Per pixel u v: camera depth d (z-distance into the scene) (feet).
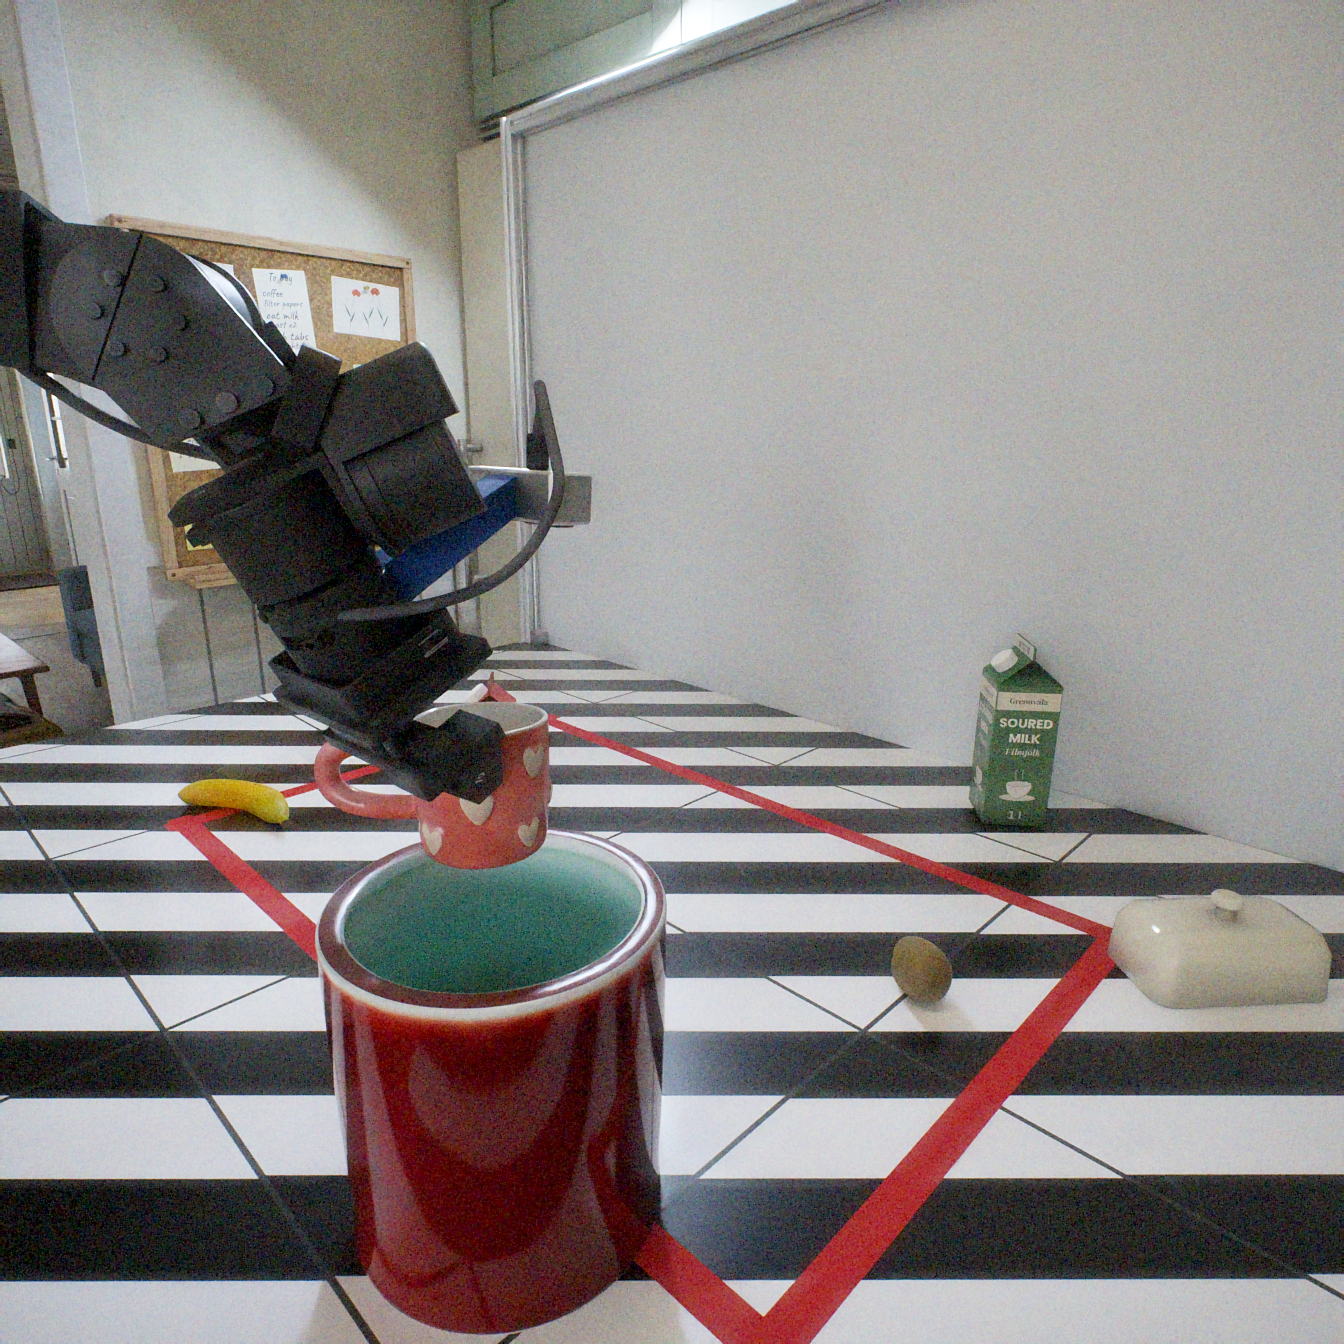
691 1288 1.522
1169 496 3.101
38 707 10.229
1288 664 2.946
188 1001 2.259
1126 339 3.101
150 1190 1.708
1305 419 2.788
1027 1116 1.906
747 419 4.345
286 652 1.410
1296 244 2.721
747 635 4.616
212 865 2.944
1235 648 3.047
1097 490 3.265
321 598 1.217
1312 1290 1.528
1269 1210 1.682
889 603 3.979
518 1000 1.279
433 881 1.754
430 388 1.156
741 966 2.421
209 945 2.499
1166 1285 1.535
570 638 5.693
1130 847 3.116
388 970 1.696
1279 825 3.055
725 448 4.479
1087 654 3.404
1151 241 2.991
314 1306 1.487
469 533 1.394
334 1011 1.366
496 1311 1.428
